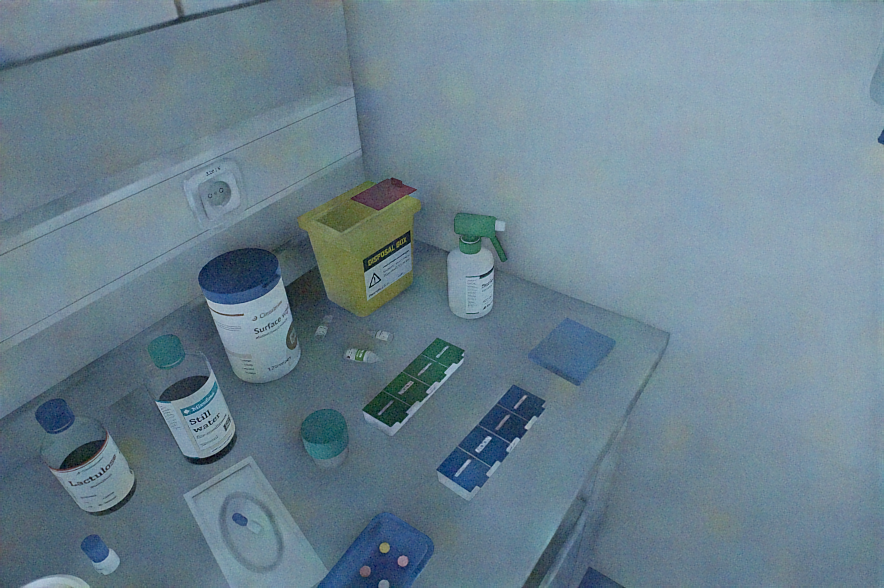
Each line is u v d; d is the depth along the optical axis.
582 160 0.816
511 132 0.863
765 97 0.635
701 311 0.830
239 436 0.751
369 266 0.878
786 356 0.787
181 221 0.762
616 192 0.811
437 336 0.893
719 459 0.959
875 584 0.899
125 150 0.718
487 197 0.959
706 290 0.808
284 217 0.981
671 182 0.755
